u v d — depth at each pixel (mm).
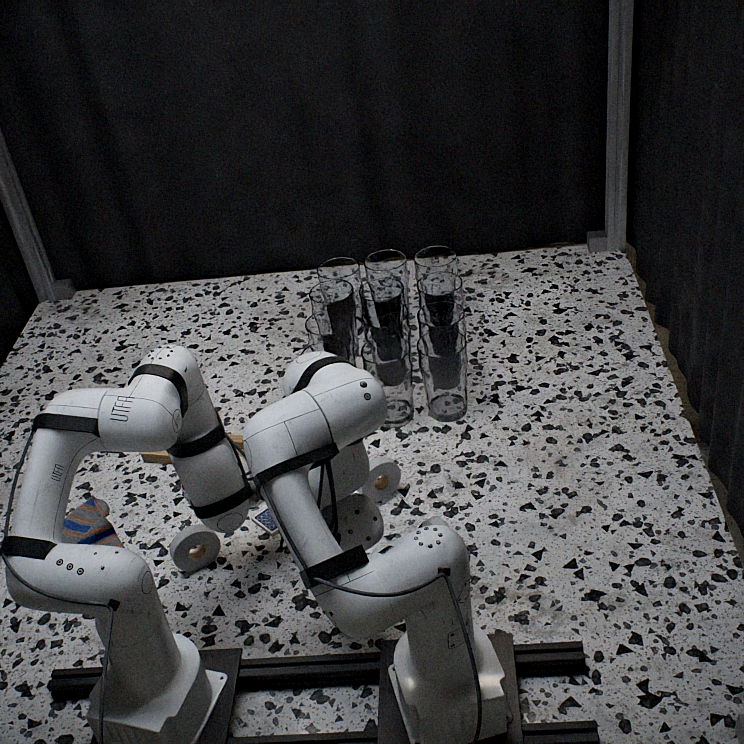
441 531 1072
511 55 1953
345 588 993
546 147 2073
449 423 1727
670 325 1794
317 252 2223
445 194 2143
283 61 1970
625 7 1842
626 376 1777
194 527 1477
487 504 1549
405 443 1696
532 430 1684
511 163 2087
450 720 1132
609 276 2066
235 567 1502
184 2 1912
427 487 1598
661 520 1477
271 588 1458
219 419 1316
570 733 1176
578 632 1326
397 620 1042
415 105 2016
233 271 2260
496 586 1409
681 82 1605
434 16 1916
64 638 1426
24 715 1323
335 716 1264
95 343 2091
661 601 1352
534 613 1362
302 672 1290
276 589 1455
